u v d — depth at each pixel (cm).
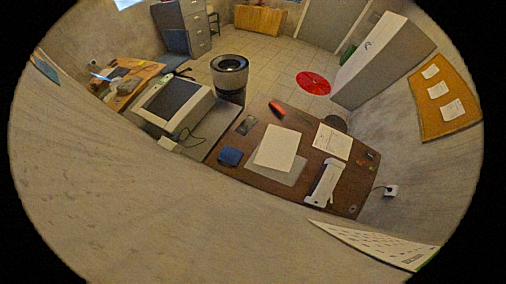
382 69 89.9
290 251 8.1
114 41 90.3
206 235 7.2
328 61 220.2
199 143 85.4
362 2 66.1
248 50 212.9
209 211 12.3
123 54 120.8
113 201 5.1
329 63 218.1
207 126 89.7
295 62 208.6
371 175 80.0
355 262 5.6
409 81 65.7
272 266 5.2
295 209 42.3
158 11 92.3
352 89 144.0
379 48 72.7
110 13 44.4
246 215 16.1
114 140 17.2
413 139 57.0
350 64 148.5
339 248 10.0
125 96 90.8
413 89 61.4
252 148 82.6
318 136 87.1
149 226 5.1
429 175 32.6
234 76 76.7
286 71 198.8
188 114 72.1
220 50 210.3
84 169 5.4
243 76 80.7
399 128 75.9
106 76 99.6
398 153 68.3
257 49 215.3
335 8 115.2
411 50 43.2
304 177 78.5
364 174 80.1
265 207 27.2
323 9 131.1
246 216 15.6
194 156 83.3
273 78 191.8
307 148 84.2
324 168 76.7
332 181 70.6
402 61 62.7
